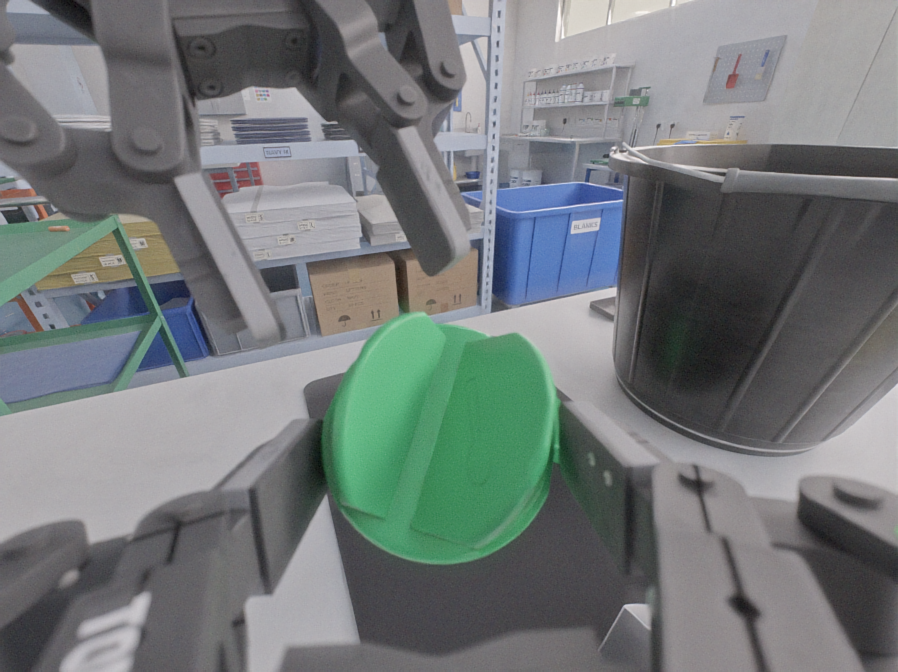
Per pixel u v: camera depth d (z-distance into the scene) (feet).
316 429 0.320
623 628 0.583
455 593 0.880
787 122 9.135
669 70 12.997
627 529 0.220
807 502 0.172
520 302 7.328
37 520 1.080
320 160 19.505
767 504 0.192
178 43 0.281
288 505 0.256
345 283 6.048
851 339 0.897
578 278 7.595
